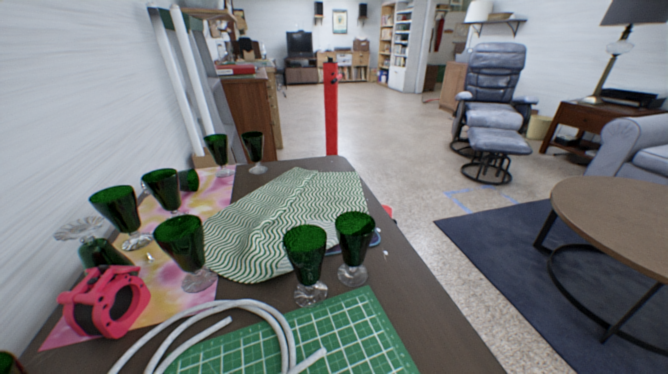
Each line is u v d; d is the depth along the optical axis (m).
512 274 1.370
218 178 0.755
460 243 1.577
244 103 1.780
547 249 1.495
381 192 2.110
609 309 1.194
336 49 6.828
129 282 0.362
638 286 1.306
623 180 1.386
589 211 1.134
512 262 1.444
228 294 0.415
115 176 0.664
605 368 0.979
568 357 1.013
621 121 1.885
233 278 0.440
